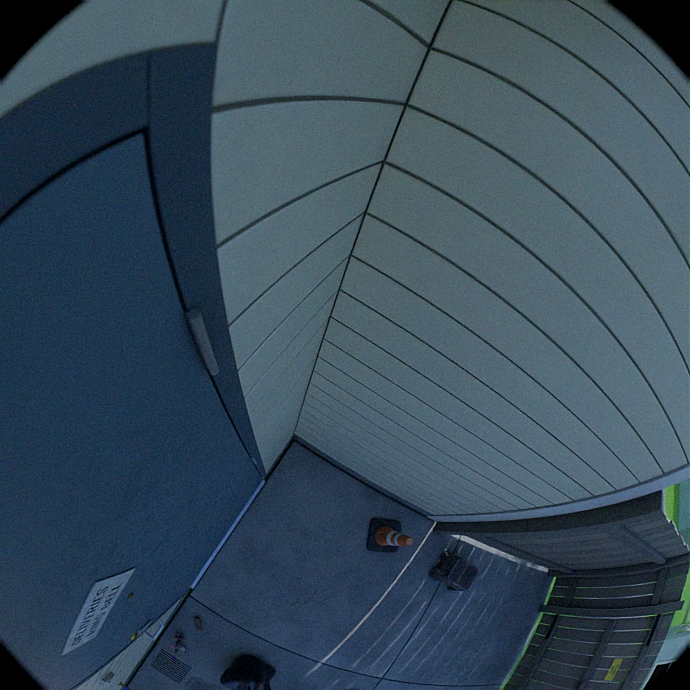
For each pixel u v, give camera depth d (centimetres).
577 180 25.0
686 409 29.4
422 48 19.8
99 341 13.7
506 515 124.0
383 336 75.5
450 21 14.8
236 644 116.3
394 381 88.3
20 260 5.5
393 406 100.0
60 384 11.2
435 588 171.8
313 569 164.4
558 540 116.5
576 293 38.1
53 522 11.7
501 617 159.6
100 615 20.6
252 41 7.7
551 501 92.8
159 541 41.6
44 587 8.4
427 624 152.8
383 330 73.7
